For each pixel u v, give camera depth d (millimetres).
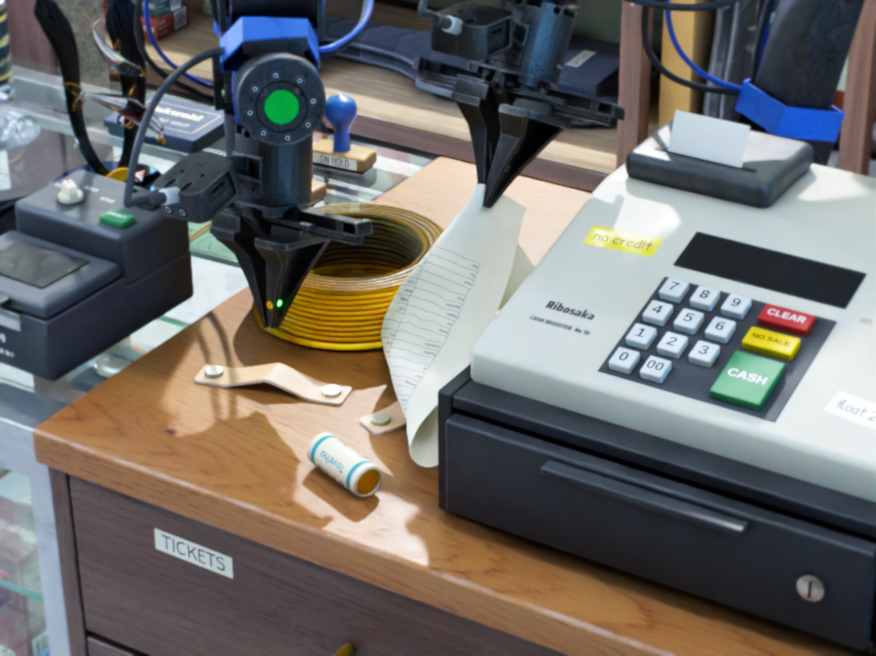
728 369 1301
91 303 1569
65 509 1548
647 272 1392
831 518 1234
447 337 1488
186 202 1430
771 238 1400
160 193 1421
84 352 1577
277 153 1481
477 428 1341
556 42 1491
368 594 1410
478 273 1508
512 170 1525
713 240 1405
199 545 1483
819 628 1256
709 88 1652
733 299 1348
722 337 1325
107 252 1597
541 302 1384
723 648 1274
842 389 1282
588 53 4140
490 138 1514
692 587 1296
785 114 1626
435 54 4212
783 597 1261
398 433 1499
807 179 1472
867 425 1256
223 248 1753
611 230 1430
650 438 1306
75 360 1571
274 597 1463
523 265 1547
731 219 1421
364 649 1436
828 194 1450
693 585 1295
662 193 1455
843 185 1463
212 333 1634
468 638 1376
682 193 1453
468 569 1350
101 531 1536
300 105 1414
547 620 1311
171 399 1544
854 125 3544
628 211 1443
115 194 1647
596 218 1443
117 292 1592
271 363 1591
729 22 3707
